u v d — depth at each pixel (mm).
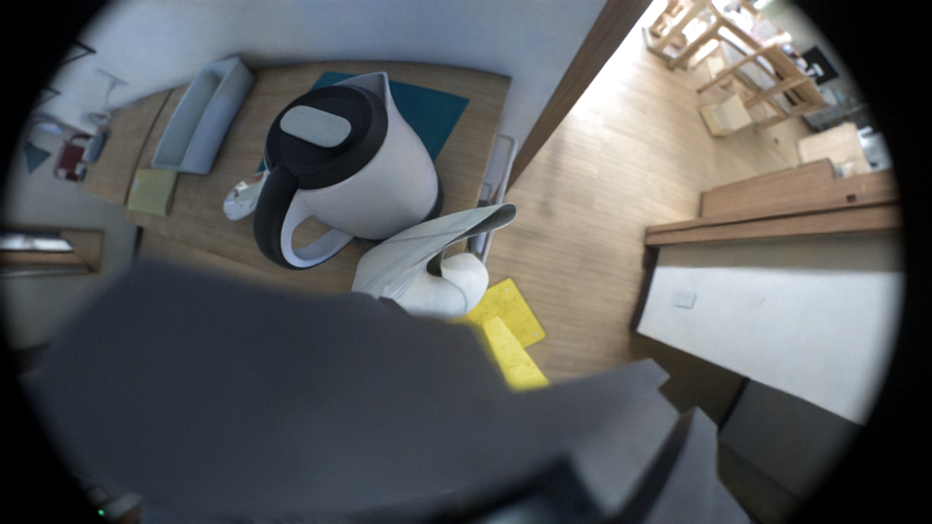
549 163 1229
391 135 147
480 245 809
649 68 1194
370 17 230
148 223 350
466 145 334
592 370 1241
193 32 181
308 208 165
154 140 348
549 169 1230
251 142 341
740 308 593
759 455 656
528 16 198
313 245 242
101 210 847
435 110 333
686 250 956
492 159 710
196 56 254
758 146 1173
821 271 283
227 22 187
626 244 1227
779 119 847
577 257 1234
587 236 1231
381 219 208
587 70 266
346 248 340
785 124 1139
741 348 535
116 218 1007
